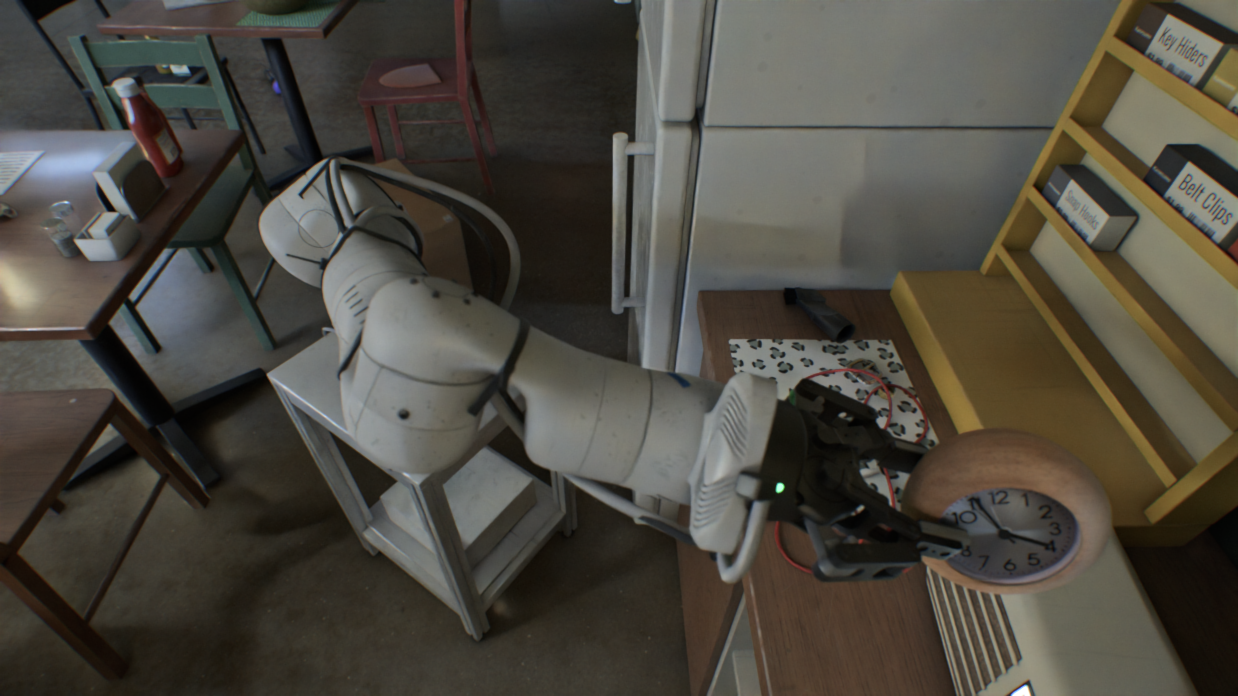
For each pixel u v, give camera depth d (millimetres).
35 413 1370
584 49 4047
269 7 2165
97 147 1567
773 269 1071
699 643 1212
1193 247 649
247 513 1719
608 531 1700
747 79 841
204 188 1477
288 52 3934
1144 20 715
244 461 1835
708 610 1106
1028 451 368
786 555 721
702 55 829
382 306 312
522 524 1543
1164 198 692
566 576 1611
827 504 367
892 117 884
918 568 717
